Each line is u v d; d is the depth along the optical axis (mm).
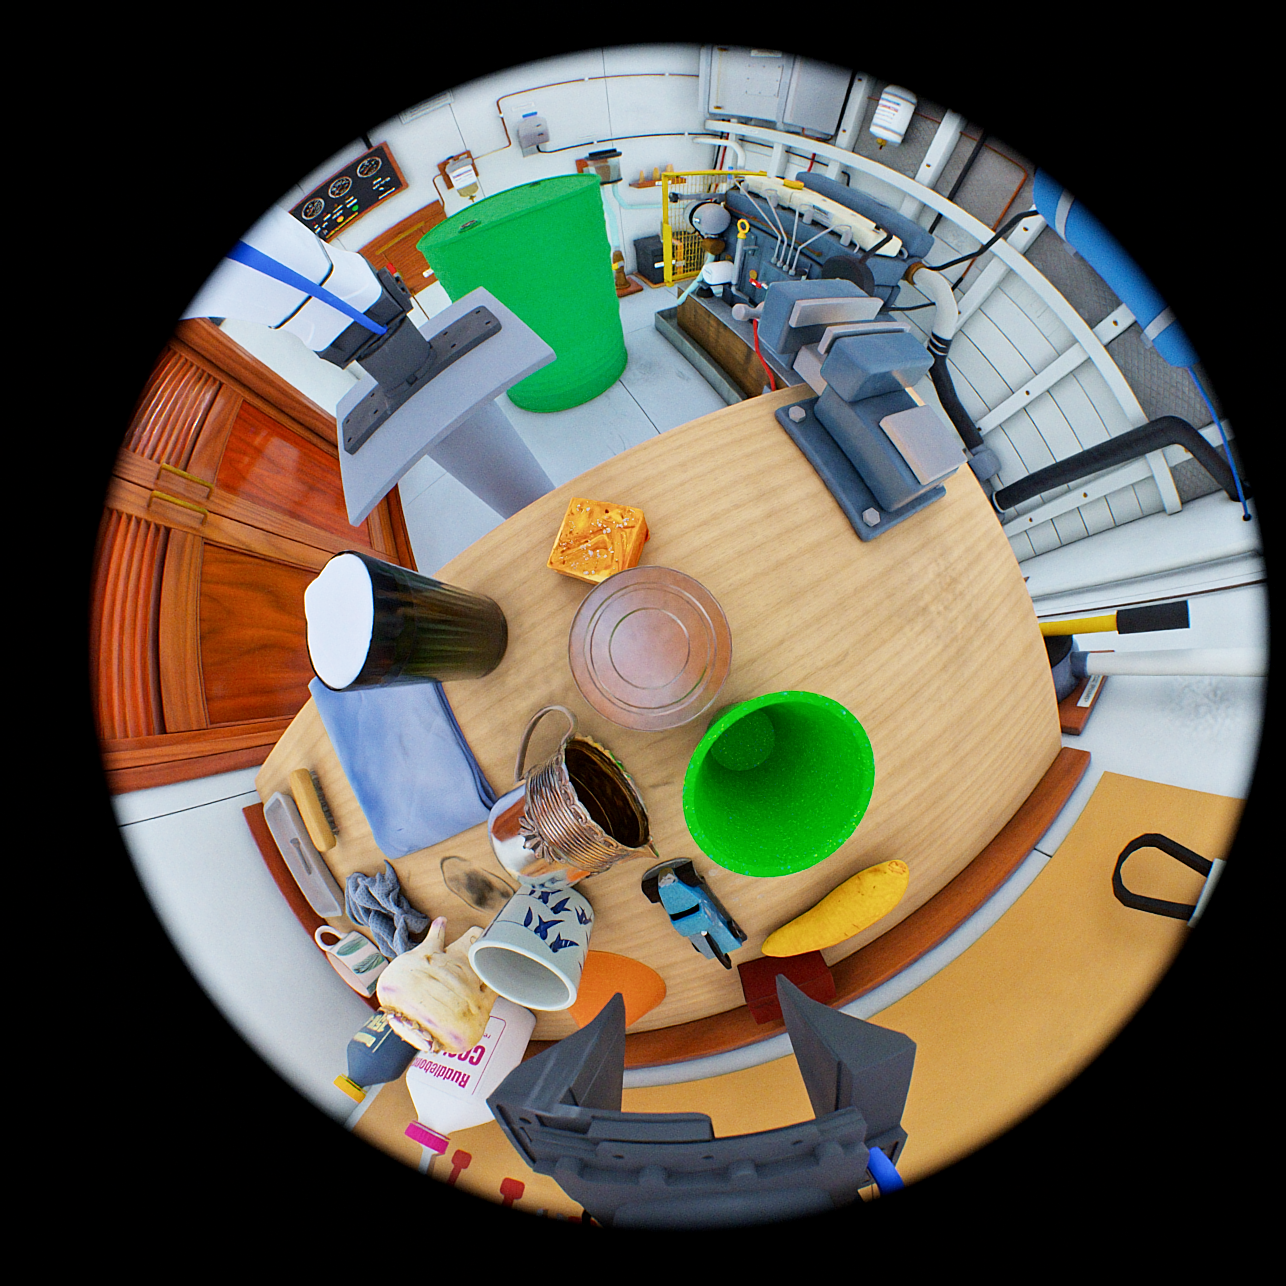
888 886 179
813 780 165
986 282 317
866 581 236
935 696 232
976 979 101
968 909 173
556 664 231
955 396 717
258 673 357
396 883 209
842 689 232
